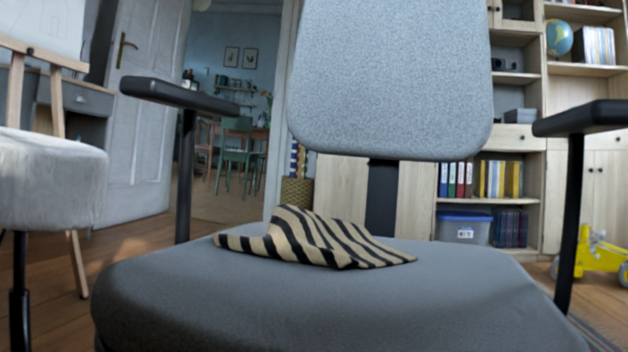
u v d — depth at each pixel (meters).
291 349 0.221
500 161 2.318
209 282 0.318
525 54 2.658
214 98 0.565
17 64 0.956
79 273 1.053
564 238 0.390
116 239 1.799
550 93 2.598
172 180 4.515
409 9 0.739
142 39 2.360
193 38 8.470
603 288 1.502
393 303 0.318
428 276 0.400
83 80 2.025
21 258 0.557
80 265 1.067
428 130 0.658
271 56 8.197
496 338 0.241
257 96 8.030
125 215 2.156
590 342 0.999
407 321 0.279
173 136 2.918
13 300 0.520
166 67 2.717
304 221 0.488
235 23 8.448
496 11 2.438
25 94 1.310
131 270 0.302
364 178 2.286
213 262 0.377
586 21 2.643
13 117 0.917
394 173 0.692
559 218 2.099
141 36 2.346
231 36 8.388
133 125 2.281
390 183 0.689
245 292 0.310
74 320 0.898
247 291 0.314
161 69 2.649
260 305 0.287
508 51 2.725
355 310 0.298
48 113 1.706
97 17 2.135
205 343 0.219
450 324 0.271
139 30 2.317
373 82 0.709
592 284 1.583
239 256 0.415
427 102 0.674
